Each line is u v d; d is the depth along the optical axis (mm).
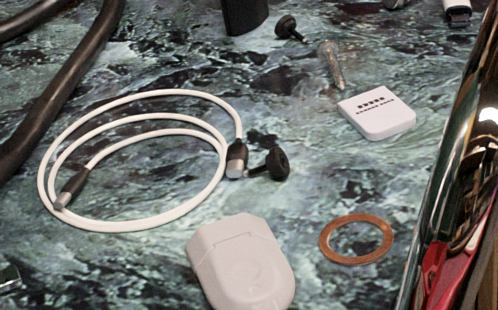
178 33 600
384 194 422
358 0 597
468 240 227
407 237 394
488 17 259
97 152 495
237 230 385
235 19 574
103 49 600
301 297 374
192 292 388
